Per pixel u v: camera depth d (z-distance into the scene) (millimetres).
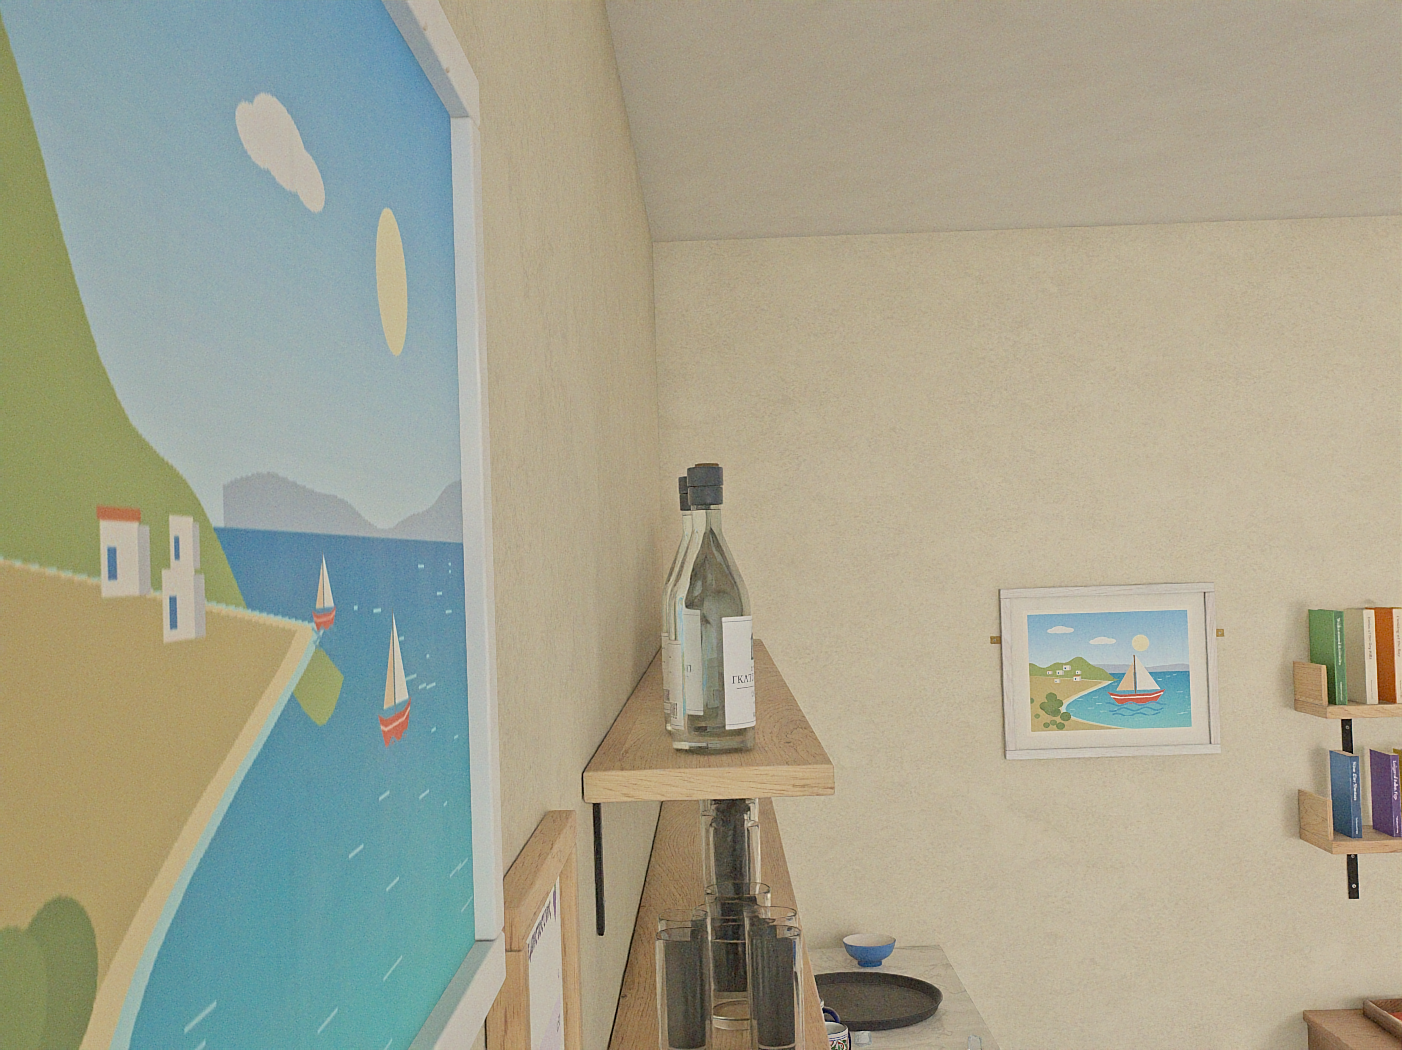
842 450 3596
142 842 296
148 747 300
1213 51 2349
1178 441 3586
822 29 2192
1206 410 3587
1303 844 3566
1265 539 3580
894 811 3579
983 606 3585
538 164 1152
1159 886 3568
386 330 535
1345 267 3588
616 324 2073
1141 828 3571
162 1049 303
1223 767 3571
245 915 357
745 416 3601
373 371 512
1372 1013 3456
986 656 3583
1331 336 3586
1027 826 3575
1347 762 3422
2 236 245
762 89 2462
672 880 2291
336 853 443
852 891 3577
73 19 276
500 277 918
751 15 2126
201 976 326
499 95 941
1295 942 3562
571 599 1299
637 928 1998
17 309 250
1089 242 3597
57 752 259
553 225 1251
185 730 321
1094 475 3587
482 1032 760
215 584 343
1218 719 3553
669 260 3609
